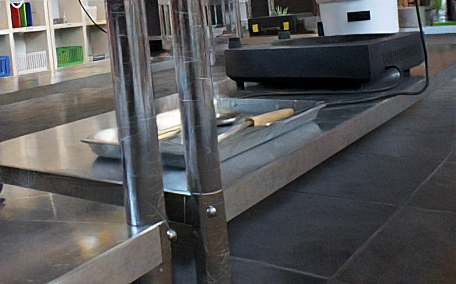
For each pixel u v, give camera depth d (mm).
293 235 998
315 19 3542
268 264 896
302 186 1257
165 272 573
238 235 1023
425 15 3184
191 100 649
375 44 1252
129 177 571
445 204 1069
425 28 3121
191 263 928
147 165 568
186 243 1011
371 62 1236
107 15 575
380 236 958
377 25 1899
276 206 1149
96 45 5802
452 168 1276
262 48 1433
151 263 558
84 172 797
